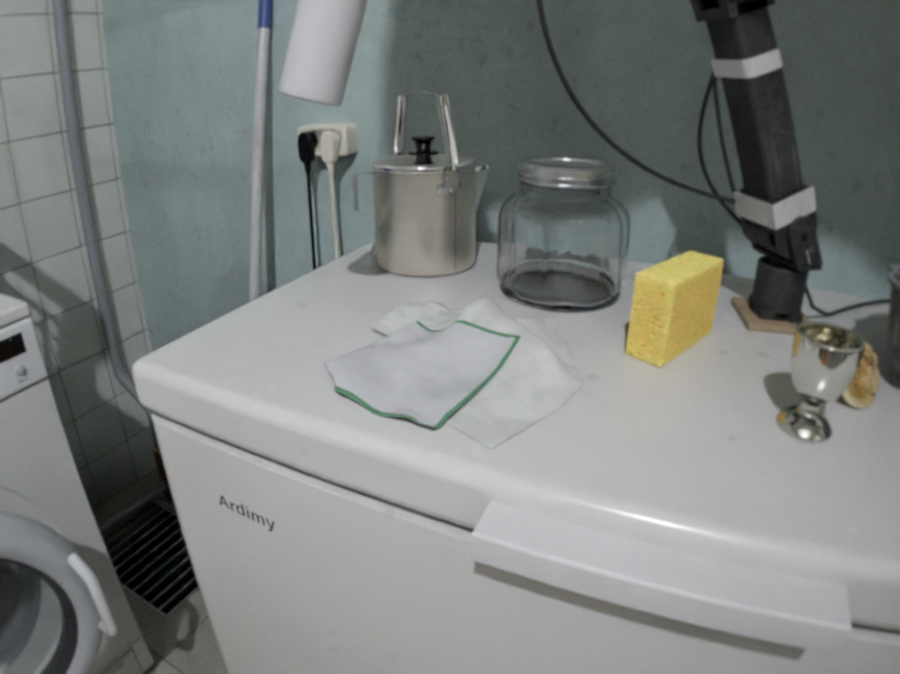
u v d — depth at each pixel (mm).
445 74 920
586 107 815
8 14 1099
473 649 426
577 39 782
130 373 1627
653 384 441
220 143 1249
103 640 933
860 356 303
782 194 460
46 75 1227
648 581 277
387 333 564
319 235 1189
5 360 723
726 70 447
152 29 1242
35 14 1159
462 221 713
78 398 1476
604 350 506
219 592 631
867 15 526
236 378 501
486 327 518
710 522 287
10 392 736
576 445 375
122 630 974
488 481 357
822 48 584
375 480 409
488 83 887
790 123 433
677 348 476
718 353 480
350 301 665
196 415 506
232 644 676
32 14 1152
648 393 428
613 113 795
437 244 710
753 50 409
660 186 794
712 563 279
